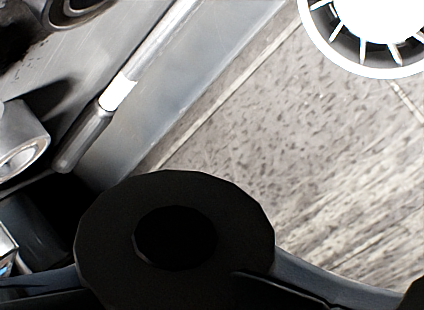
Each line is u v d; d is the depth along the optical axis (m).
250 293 0.074
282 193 0.650
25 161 0.524
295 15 0.567
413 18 0.211
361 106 0.561
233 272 0.076
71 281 0.079
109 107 0.616
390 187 0.574
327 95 0.578
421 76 0.518
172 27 0.538
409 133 0.543
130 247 0.079
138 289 0.074
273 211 0.666
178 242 0.079
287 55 0.587
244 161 0.664
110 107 0.616
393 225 0.585
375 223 0.597
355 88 0.559
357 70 0.222
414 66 0.216
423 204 0.560
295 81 0.592
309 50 0.572
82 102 0.623
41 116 0.576
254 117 0.636
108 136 0.737
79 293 0.074
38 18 0.331
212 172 0.696
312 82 0.582
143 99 0.682
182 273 0.076
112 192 0.085
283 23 0.577
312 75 0.579
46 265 0.699
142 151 0.713
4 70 0.441
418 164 0.549
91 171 0.780
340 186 0.606
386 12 0.213
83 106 0.636
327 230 0.634
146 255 0.077
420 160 0.546
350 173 0.594
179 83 0.644
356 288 0.081
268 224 0.082
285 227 0.664
